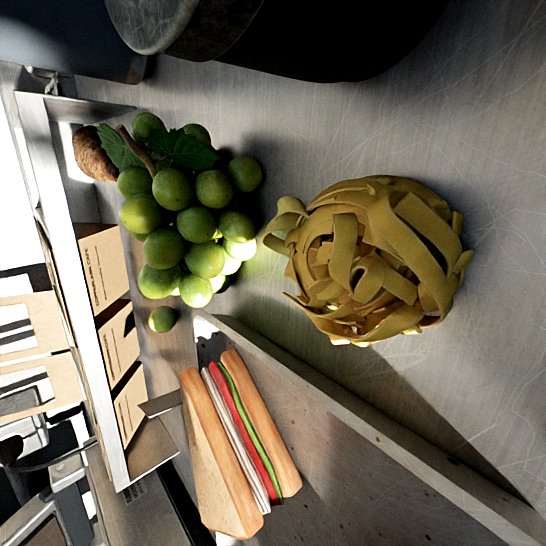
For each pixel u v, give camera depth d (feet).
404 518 0.471
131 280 1.551
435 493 0.417
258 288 0.655
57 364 1.690
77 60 0.707
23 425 1.757
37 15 0.606
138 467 1.480
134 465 1.489
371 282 0.262
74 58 0.700
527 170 0.273
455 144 0.311
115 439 1.282
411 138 0.343
